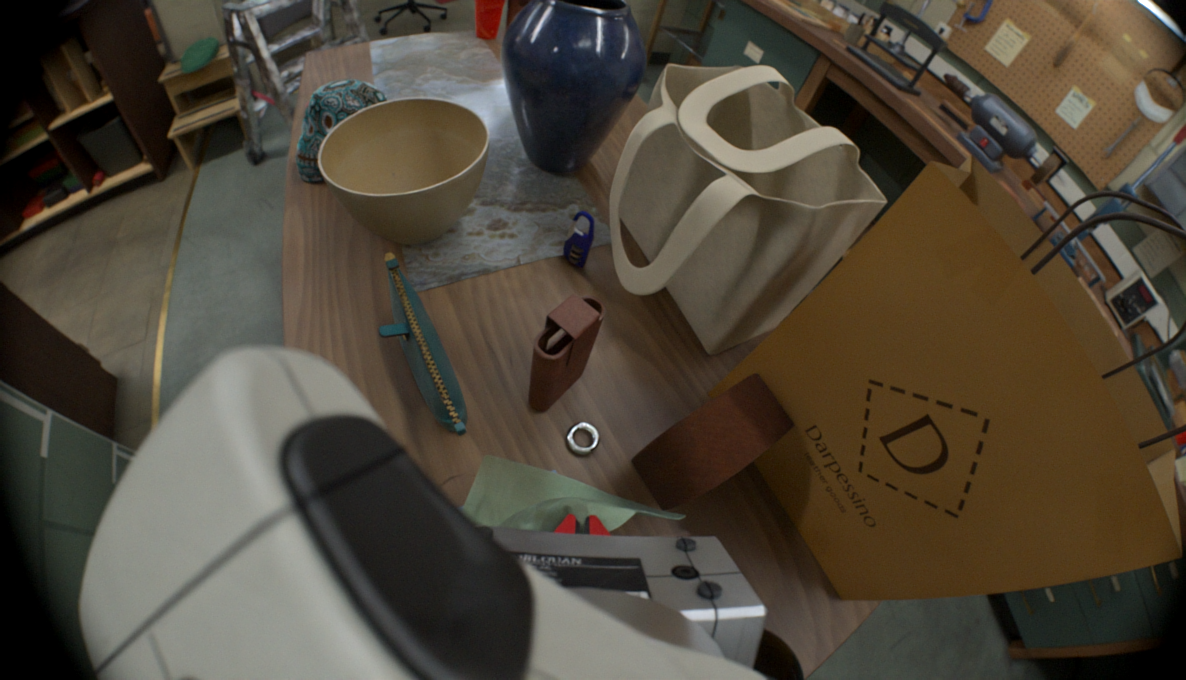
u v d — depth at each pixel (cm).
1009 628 100.0
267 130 151.9
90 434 48.8
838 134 31.9
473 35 78.0
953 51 112.8
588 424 37.1
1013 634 97.9
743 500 37.0
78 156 86.1
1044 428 14.9
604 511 17.7
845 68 112.2
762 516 36.5
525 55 38.1
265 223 125.0
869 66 110.4
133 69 89.1
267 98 107.8
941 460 21.3
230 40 86.2
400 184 45.8
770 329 48.6
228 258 113.5
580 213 41.3
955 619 101.3
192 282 104.7
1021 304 14.9
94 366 69.2
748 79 35.0
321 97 39.3
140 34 88.9
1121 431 10.9
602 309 31.4
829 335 26.9
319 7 109.4
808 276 37.8
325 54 64.7
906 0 120.5
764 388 30.0
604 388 40.2
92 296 87.3
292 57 192.5
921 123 97.4
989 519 18.6
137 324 90.4
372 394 34.3
